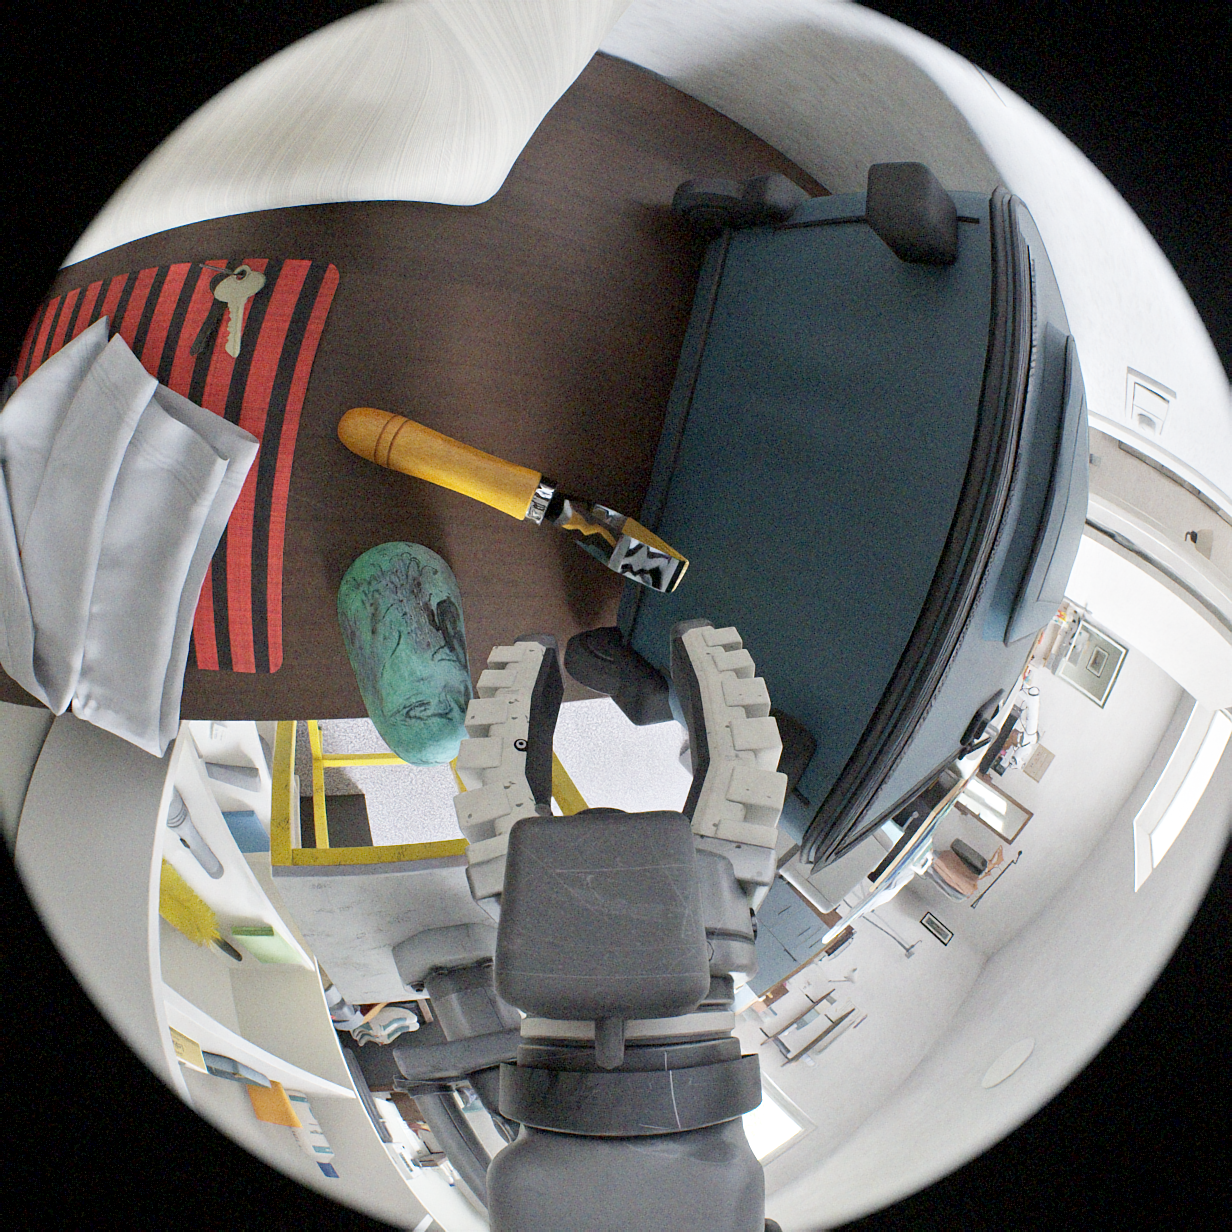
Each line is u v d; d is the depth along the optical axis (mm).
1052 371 105
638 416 273
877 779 152
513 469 201
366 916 363
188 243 86
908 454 137
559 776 564
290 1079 198
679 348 263
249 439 165
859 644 160
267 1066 164
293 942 493
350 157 88
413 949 396
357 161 91
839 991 2621
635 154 179
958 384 114
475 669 296
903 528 143
